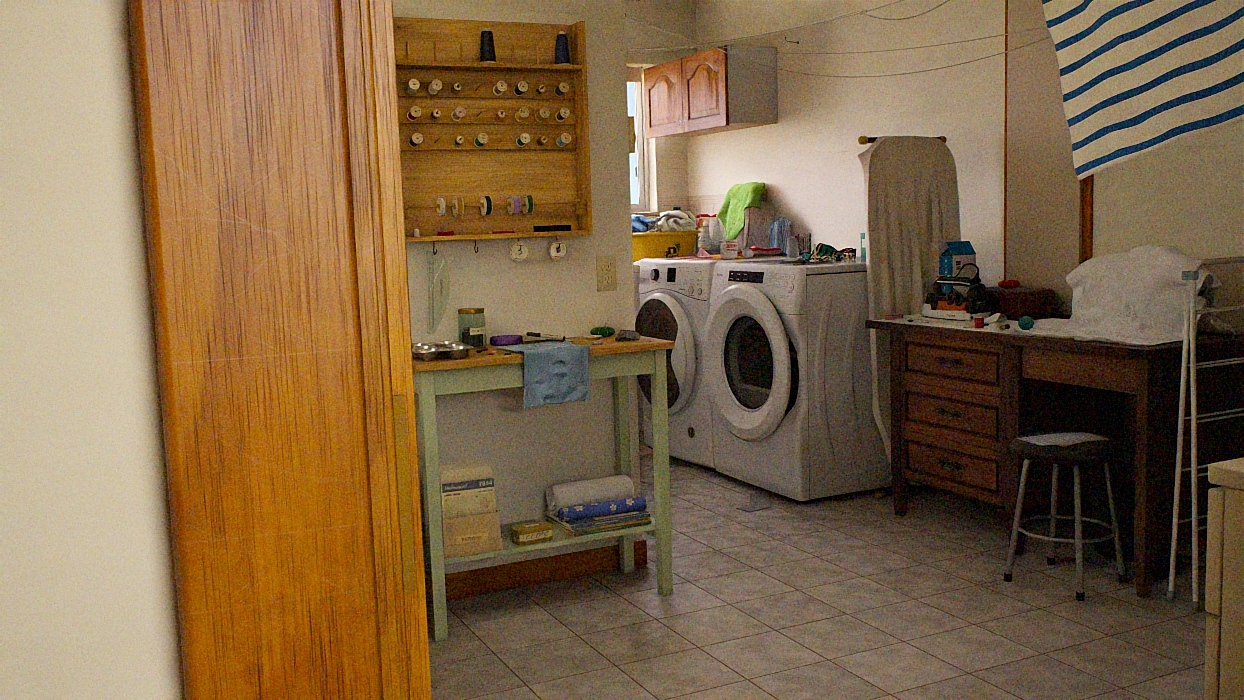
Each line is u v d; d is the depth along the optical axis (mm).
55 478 335
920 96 4960
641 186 6853
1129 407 4100
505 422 3606
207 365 336
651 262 5517
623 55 3669
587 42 3610
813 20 5611
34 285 328
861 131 5345
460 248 3489
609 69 3652
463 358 3201
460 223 3475
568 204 3625
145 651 350
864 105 5310
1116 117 2112
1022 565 3720
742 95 5849
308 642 357
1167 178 3882
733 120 5839
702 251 5516
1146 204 3966
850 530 4193
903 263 4583
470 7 3434
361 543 361
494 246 3536
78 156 330
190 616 341
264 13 334
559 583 3699
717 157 6542
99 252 334
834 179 5563
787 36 5821
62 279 331
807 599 3465
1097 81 2140
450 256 3477
